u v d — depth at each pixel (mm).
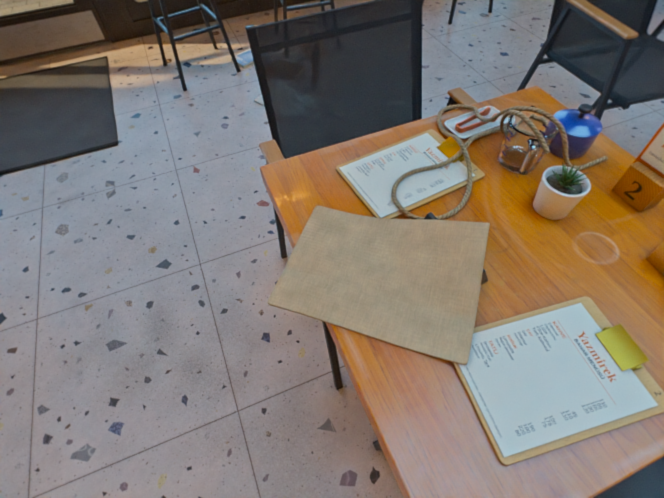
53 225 1702
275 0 2519
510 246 642
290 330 1369
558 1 1525
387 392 508
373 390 510
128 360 1323
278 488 1086
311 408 1210
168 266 1551
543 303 578
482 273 563
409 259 613
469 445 468
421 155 772
